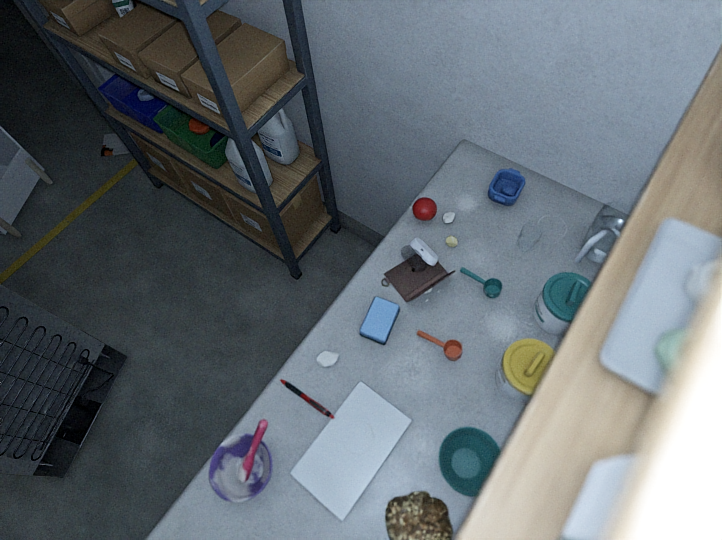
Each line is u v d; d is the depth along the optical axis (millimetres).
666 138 886
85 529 1627
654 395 429
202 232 2194
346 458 860
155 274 2100
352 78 1310
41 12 1520
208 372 1869
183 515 838
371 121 1409
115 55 1392
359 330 985
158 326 1978
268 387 941
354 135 1522
